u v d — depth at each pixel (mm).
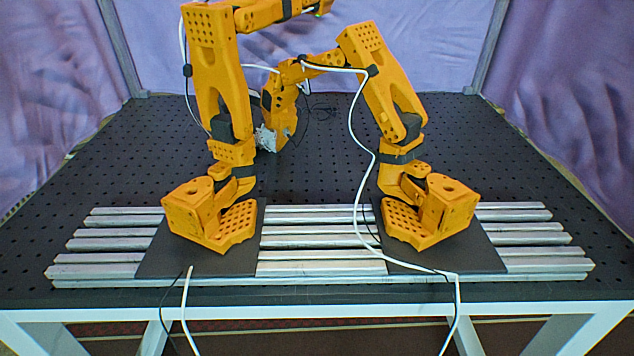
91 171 592
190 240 410
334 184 558
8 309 403
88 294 392
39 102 573
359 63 375
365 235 424
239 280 393
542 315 1135
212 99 381
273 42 795
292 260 399
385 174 433
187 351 1045
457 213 367
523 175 575
